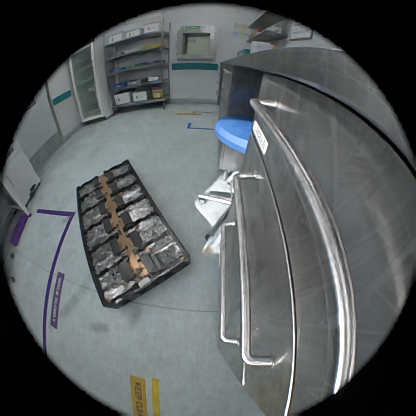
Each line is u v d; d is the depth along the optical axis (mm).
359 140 53
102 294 569
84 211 803
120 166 1079
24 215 836
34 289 536
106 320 604
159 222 825
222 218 914
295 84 108
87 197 887
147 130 1718
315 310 85
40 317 440
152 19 853
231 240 463
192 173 1266
